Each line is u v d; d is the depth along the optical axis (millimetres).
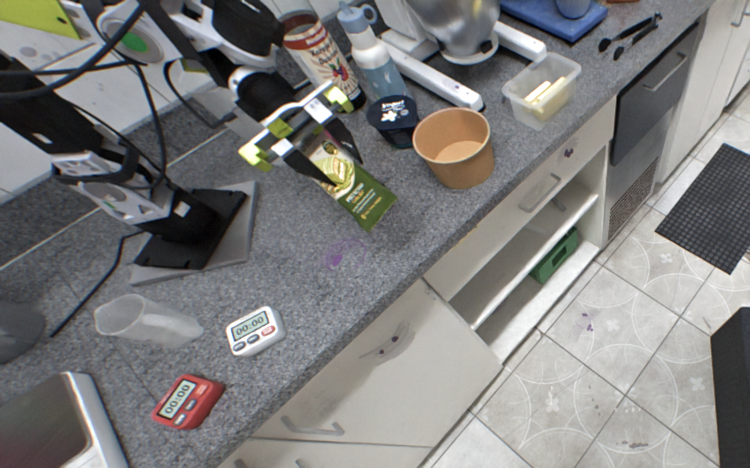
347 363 650
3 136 558
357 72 823
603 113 891
